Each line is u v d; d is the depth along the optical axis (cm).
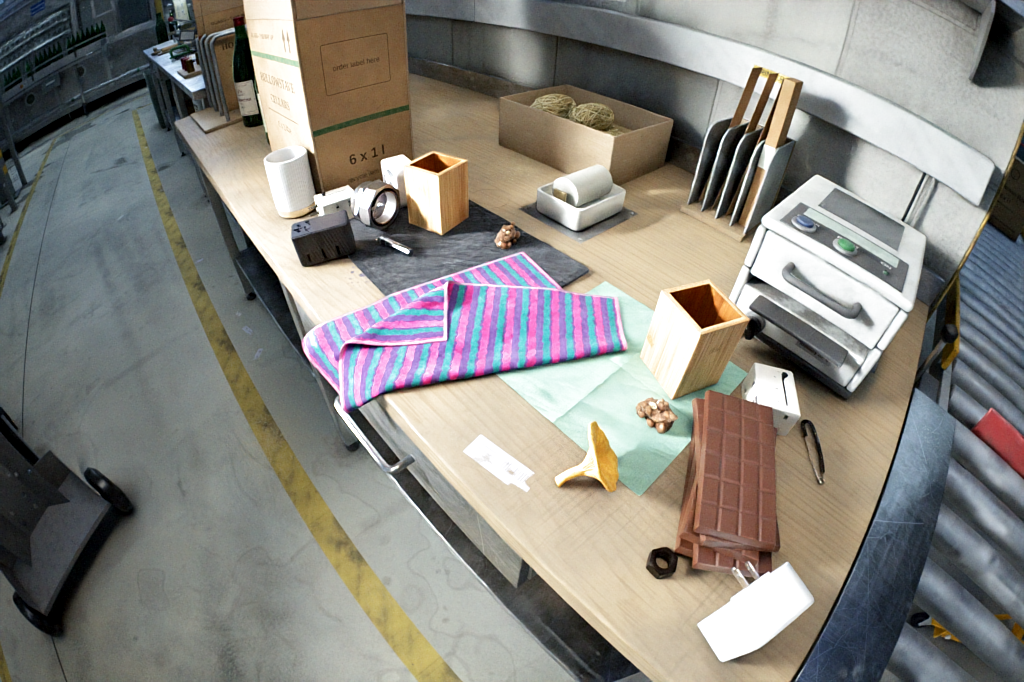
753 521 34.1
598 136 77.9
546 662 93.7
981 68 39.9
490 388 49.5
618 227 74.3
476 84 128.6
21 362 145.3
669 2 77.6
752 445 39.4
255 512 115.5
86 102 478.3
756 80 64.0
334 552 110.1
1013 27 26.8
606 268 65.9
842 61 60.1
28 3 290.1
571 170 86.7
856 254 42.7
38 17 327.6
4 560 71.3
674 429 46.2
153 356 154.1
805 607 26.4
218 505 115.5
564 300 59.5
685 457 44.0
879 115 56.5
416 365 50.8
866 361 44.6
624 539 37.9
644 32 81.0
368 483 125.3
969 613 29.4
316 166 70.9
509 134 93.8
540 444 44.8
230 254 161.4
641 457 43.8
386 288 60.0
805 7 59.2
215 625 91.5
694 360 44.7
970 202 53.0
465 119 110.3
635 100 96.8
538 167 89.8
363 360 50.9
